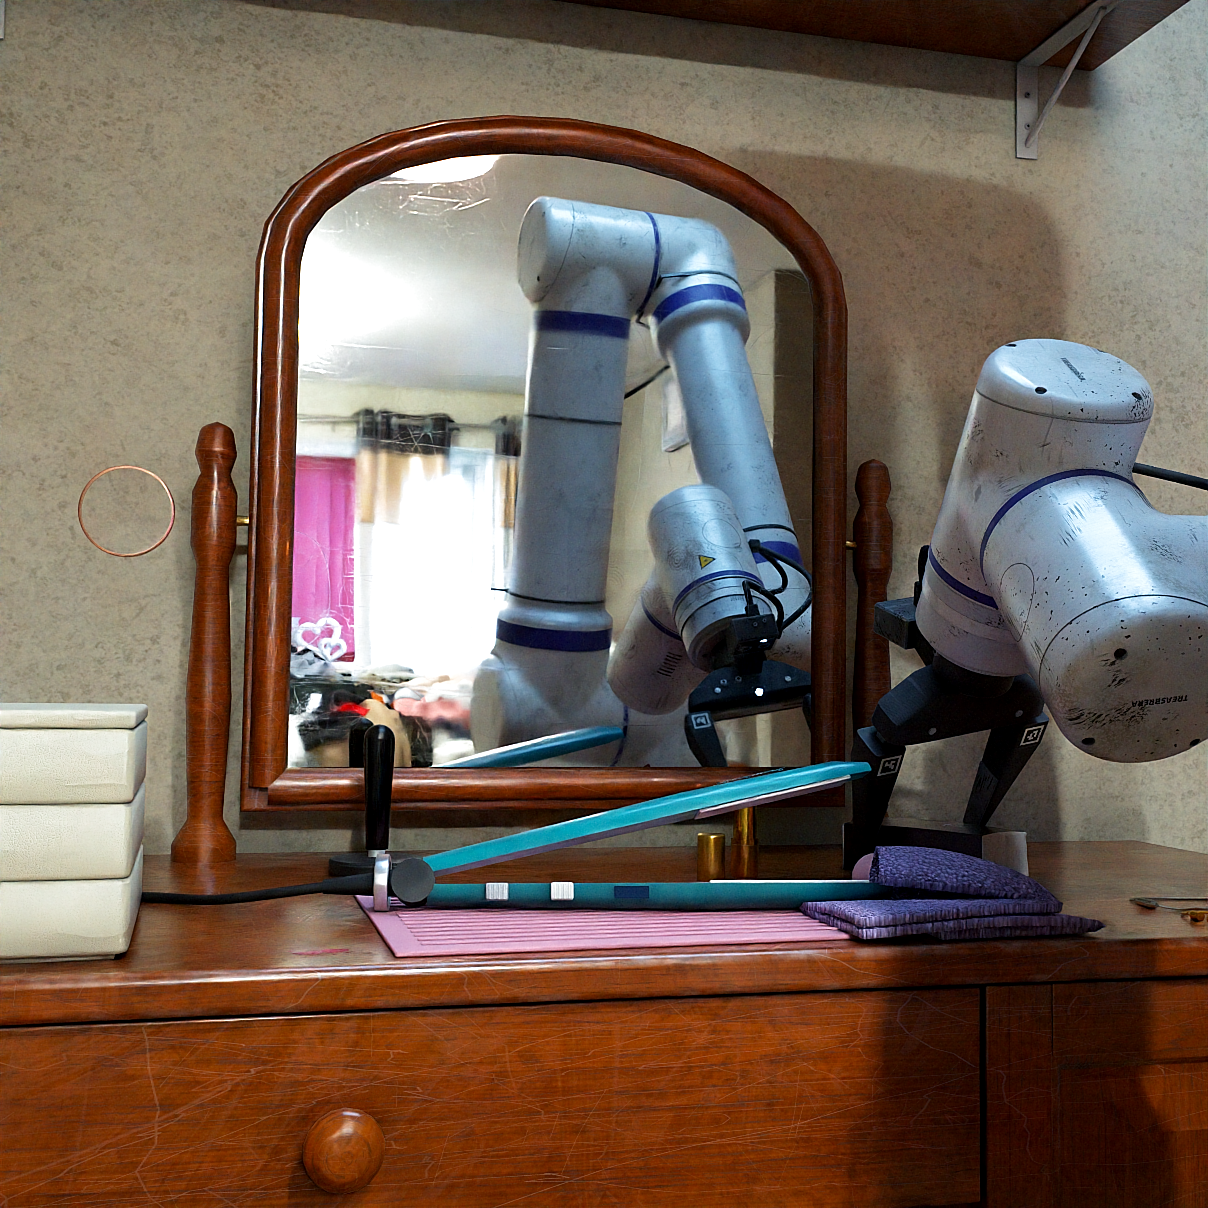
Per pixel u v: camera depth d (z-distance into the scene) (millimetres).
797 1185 728
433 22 1183
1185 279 1348
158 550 1107
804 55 1263
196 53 1134
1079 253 1321
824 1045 735
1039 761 1285
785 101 1257
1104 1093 780
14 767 663
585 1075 704
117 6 1121
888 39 1269
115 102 1117
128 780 677
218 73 1137
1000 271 1300
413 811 1145
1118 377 810
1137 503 761
